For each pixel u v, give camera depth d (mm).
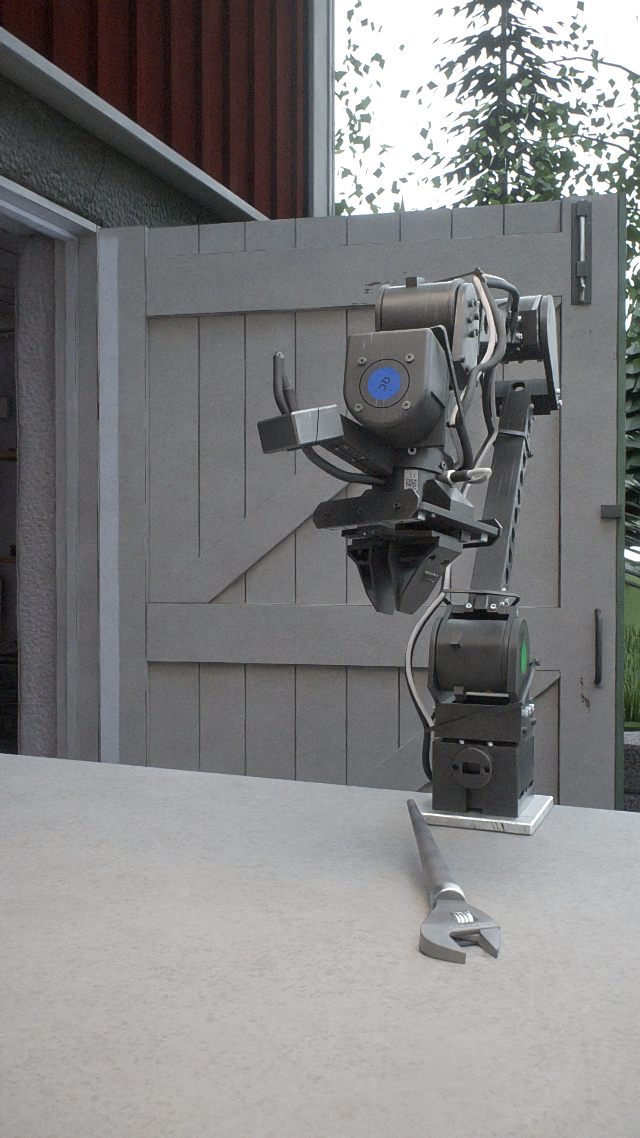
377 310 782
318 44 3392
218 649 2237
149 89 2497
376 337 712
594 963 661
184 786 1153
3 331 3625
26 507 2451
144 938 703
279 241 2218
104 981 633
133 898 783
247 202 3005
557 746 2116
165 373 2276
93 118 2243
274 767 2240
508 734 979
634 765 3096
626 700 3430
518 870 852
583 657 2079
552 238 2077
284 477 2225
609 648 2068
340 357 2195
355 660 2175
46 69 2038
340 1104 493
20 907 764
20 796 1106
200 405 2261
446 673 979
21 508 2457
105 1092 504
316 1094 502
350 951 680
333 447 735
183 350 2267
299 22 3299
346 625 2178
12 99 2066
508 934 710
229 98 2847
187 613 2250
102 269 2277
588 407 2068
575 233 2065
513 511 1083
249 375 2237
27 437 2448
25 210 2175
